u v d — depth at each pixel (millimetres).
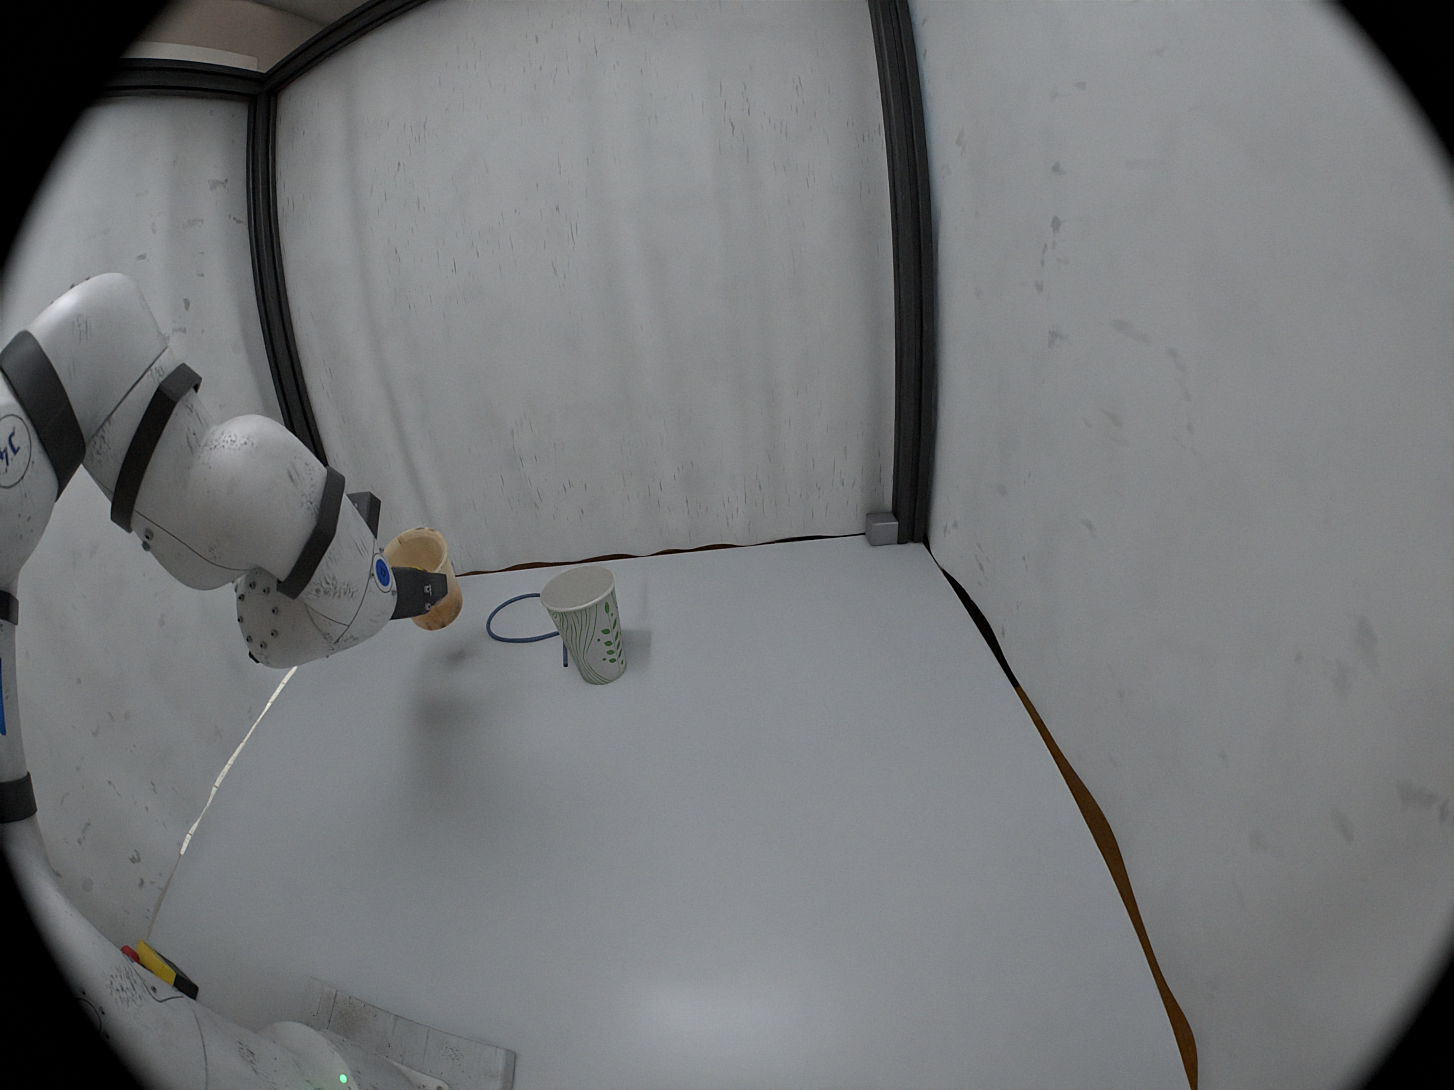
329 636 231
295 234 429
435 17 300
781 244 544
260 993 157
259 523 162
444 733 454
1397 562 77
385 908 275
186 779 286
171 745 278
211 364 372
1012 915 265
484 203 475
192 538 138
